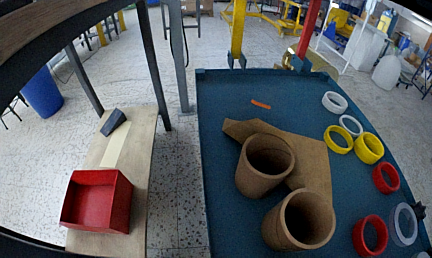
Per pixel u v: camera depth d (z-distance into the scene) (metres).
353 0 1.198
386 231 0.213
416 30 4.323
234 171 0.348
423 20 3.609
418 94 2.011
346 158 0.371
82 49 2.342
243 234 0.265
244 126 0.310
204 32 2.566
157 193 0.854
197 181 0.912
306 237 0.234
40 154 0.940
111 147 0.773
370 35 1.674
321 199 0.212
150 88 1.466
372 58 1.849
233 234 0.265
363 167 0.351
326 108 0.498
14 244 0.067
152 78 0.810
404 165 0.960
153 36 2.466
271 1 4.995
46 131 1.094
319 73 0.618
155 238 0.700
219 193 0.316
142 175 0.687
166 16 3.533
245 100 0.500
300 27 2.713
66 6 0.135
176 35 0.806
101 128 0.838
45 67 1.009
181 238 0.711
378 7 5.031
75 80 1.621
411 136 1.197
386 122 1.313
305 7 0.473
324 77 0.600
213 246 0.251
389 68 1.557
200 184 0.901
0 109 0.079
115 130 0.846
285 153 0.278
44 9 0.100
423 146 1.103
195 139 1.102
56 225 0.647
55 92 1.190
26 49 0.102
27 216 0.622
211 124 0.432
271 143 0.296
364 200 0.293
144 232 0.535
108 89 1.468
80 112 1.252
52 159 0.926
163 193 0.856
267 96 0.519
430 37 3.593
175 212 0.793
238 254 0.242
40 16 0.097
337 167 0.354
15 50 0.078
